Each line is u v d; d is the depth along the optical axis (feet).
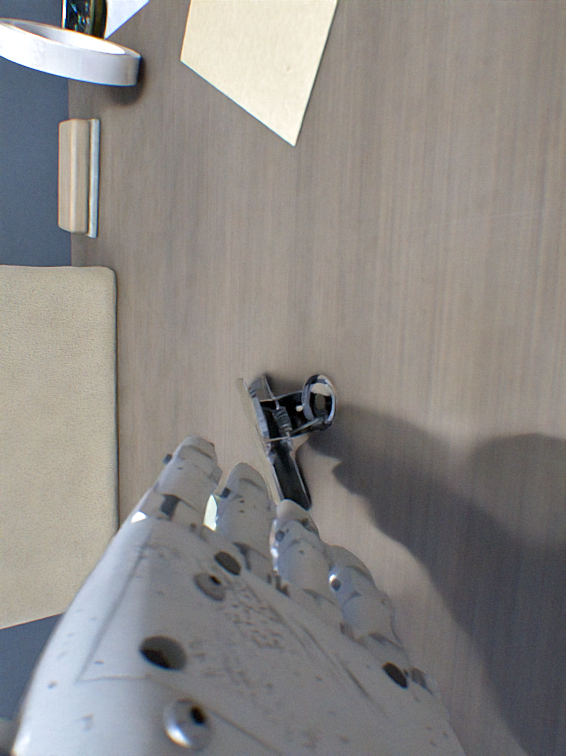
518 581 0.601
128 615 0.256
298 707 0.261
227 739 0.216
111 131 1.698
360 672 0.337
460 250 0.642
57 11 2.193
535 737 0.593
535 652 0.588
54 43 1.254
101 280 1.695
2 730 0.219
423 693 0.376
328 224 0.842
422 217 0.687
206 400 1.234
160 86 1.358
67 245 2.338
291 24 0.884
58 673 0.232
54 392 1.675
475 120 0.615
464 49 0.621
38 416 1.656
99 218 1.853
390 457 0.757
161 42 1.339
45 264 2.304
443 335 0.670
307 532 0.565
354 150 0.784
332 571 0.583
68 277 1.648
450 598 0.682
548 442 0.564
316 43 0.833
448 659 0.690
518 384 0.589
